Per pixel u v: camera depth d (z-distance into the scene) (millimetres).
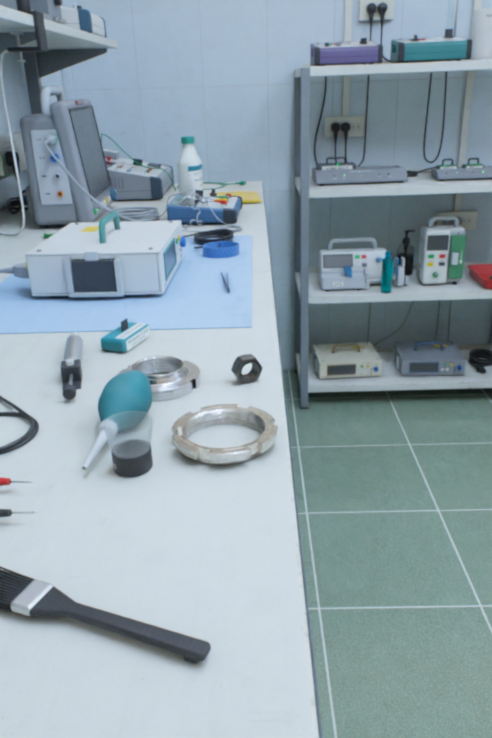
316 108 2600
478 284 2564
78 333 916
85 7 2467
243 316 956
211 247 1322
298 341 2946
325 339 2984
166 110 2605
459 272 2528
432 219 2507
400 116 2611
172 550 482
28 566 471
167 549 483
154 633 396
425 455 2316
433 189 2329
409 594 1697
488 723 1358
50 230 1592
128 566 468
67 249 1050
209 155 2671
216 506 530
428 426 2508
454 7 2463
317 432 2490
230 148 2660
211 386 742
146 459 574
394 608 1654
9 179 1980
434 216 2508
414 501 2067
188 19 2481
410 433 2462
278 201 2742
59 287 1048
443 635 1571
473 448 2351
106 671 385
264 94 2581
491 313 2932
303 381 2624
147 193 1950
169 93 2581
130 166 2059
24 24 1262
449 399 2713
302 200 2344
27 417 669
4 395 737
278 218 2770
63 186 1552
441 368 2660
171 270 1115
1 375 789
